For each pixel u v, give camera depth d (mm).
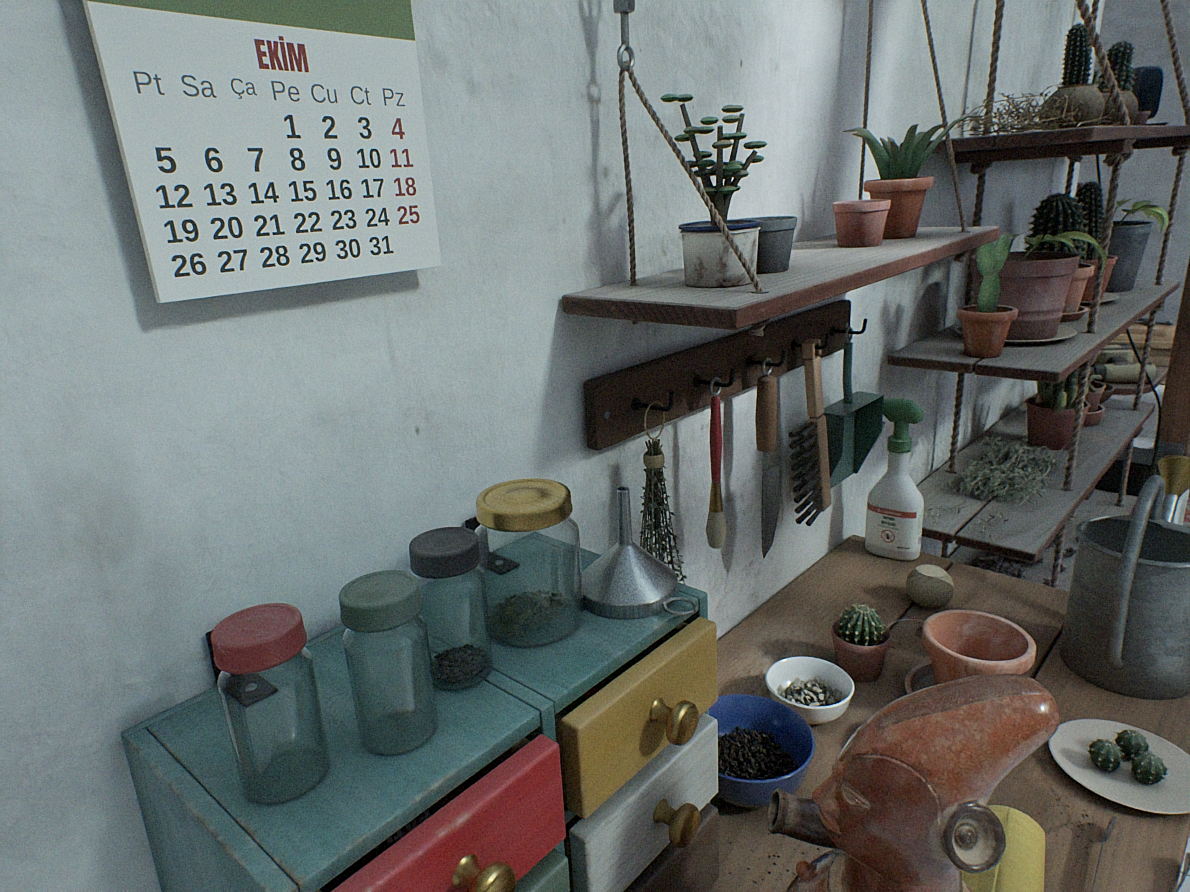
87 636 486
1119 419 1839
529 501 557
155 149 446
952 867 450
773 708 838
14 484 445
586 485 811
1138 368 2371
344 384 583
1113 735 847
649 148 792
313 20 498
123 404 477
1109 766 792
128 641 504
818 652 1020
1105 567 900
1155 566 862
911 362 1290
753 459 1062
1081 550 935
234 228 483
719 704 848
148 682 517
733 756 806
